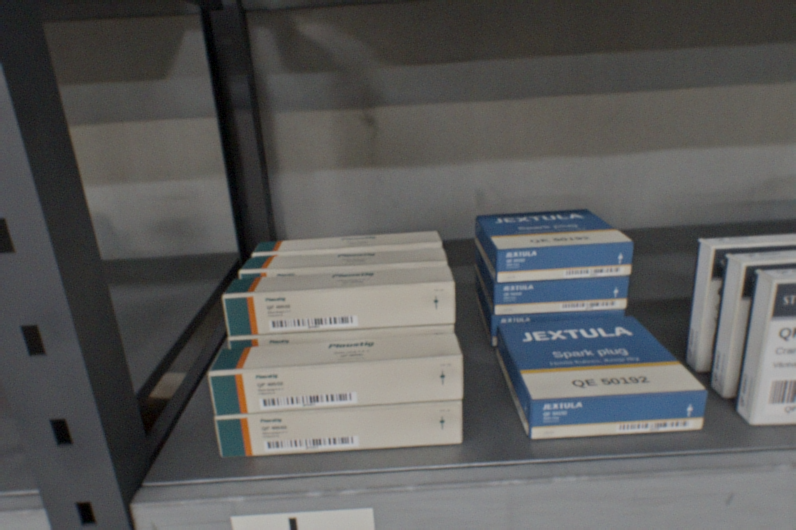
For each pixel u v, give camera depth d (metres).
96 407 0.270
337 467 0.311
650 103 0.659
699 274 0.368
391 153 0.673
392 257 0.383
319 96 0.649
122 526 0.294
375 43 0.631
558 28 0.630
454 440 0.322
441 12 0.622
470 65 0.641
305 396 0.311
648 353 0.357
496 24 0.627
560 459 0.308
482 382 0.384
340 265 0.375
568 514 0.302
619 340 0.375
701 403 0.317
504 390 0.373
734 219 0.709
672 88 0.654
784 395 0.318
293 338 0.345
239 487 0.301
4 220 0.269
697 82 0.653
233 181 0.661
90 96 0.644
